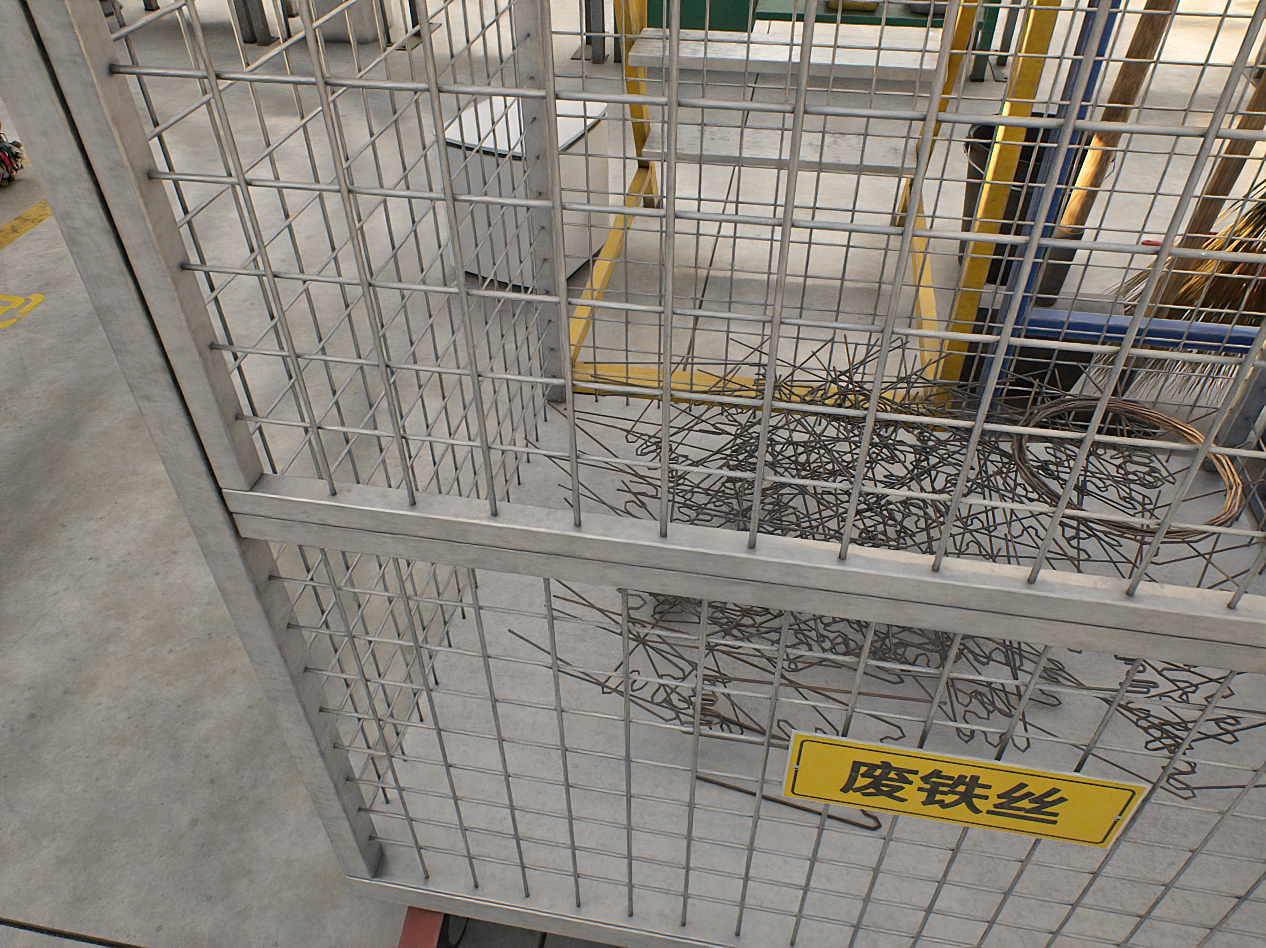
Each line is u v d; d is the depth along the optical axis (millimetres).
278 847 1111
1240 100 1024
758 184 2517
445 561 569
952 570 503
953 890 876
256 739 1223
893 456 1062
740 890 878
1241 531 455
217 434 527
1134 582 483
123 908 1058
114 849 1111
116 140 416
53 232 2332
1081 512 466
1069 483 450
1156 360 1645
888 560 509
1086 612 493
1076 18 3664
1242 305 1172
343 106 2987
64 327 1994
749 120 2870
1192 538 1225
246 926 1041
